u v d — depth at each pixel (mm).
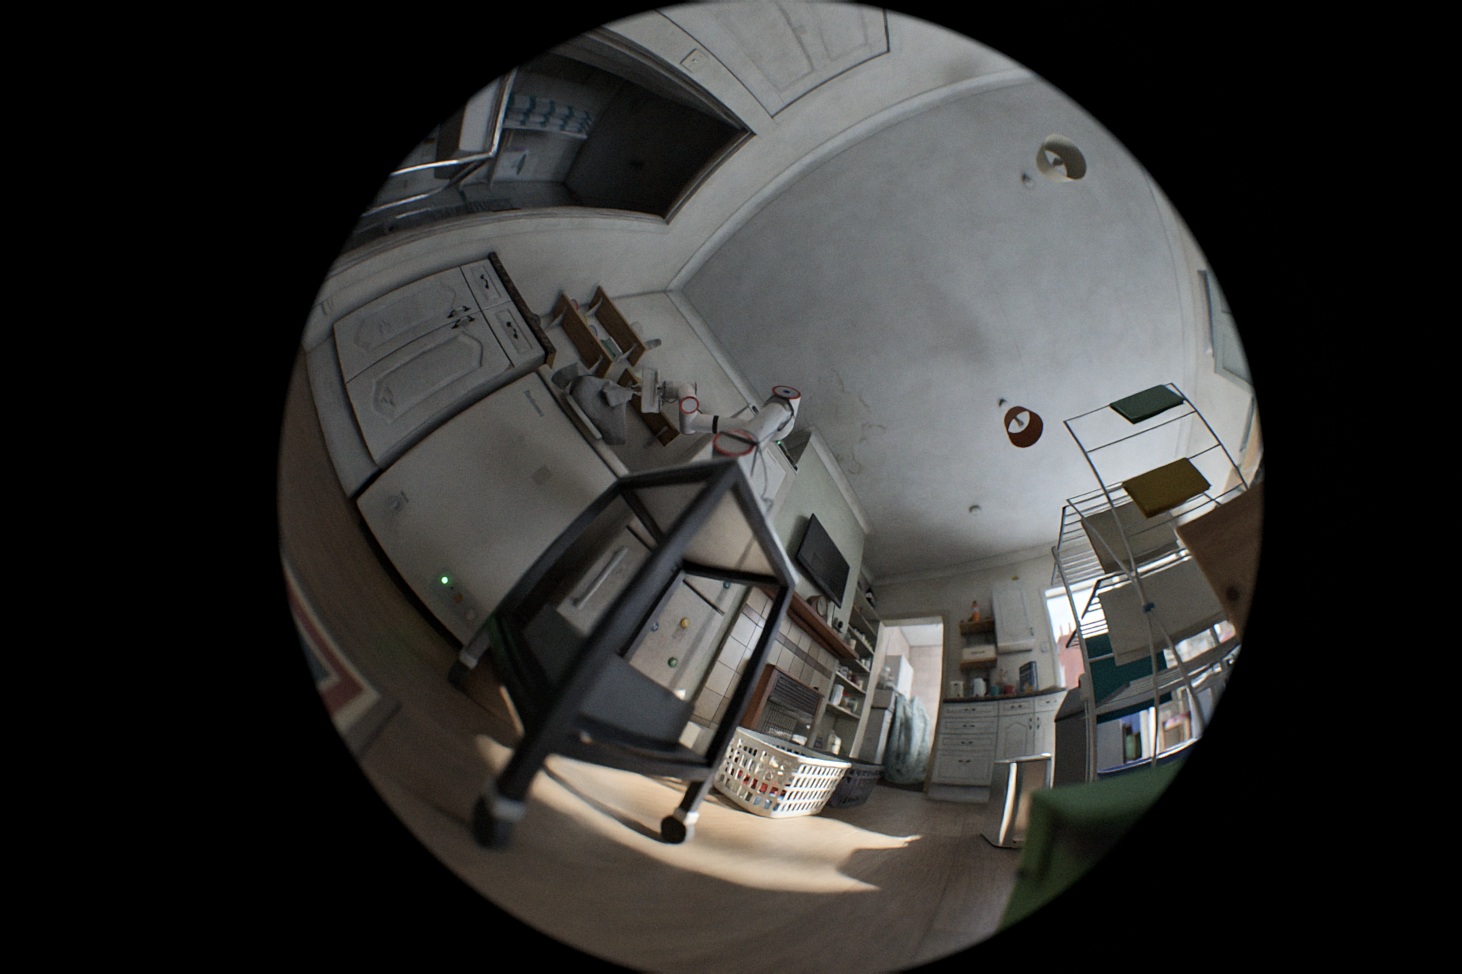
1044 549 2214
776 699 1204
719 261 1804
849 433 2489
